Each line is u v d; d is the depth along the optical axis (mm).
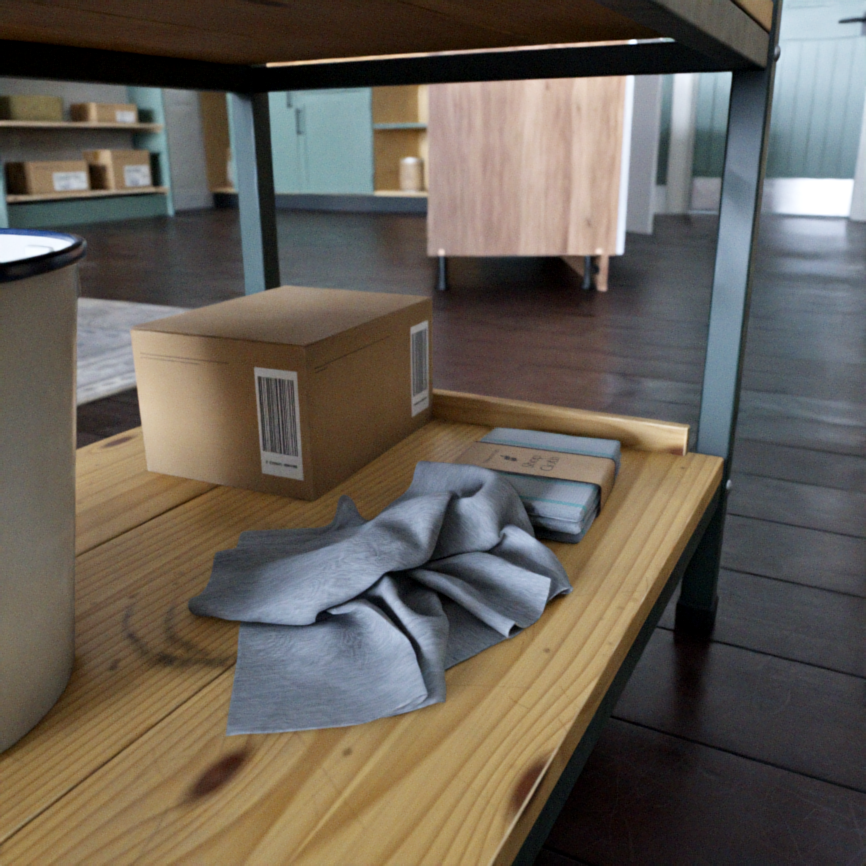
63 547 329
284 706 339
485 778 302
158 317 1904
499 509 450
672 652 636
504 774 304
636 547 476
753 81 535
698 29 352
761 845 457
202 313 604
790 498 913
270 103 5230
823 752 528
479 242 2205
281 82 707
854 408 1225
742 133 547
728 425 608
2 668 301
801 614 686
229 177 5693
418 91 5349
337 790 297
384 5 420
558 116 2102
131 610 414
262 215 756
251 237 764
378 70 661
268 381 526
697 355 1543
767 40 516
